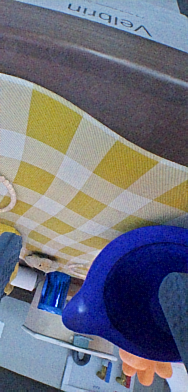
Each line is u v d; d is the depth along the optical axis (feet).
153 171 0.321
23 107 0.296
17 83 0.262
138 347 0.393
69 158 0.366
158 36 0.364
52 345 2.377
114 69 0.212
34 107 0.290
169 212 0.399
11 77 0.256
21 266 1.335
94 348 1.245
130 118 0.259
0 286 0.252
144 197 0.388
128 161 0.322
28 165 0.425
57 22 0.222
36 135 0.341
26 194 0.536
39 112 0.296
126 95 0.233
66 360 2.320
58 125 0.307
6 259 0.260
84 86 0.242
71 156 0.360
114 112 0.259
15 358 2.304
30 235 0.805
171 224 0.432
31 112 0.300
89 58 0.211
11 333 2.398
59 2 0.381
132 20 0.380
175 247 0.503
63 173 0.412
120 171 0.349
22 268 1.318
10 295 2.255
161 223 0.444
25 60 0.235
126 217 0.475
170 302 0.243
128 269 0.625
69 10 0.369
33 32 0.209
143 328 0.605
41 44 0.214
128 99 0.237
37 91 0.265
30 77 0.254
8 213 0.682
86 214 0.527
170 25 0.392
